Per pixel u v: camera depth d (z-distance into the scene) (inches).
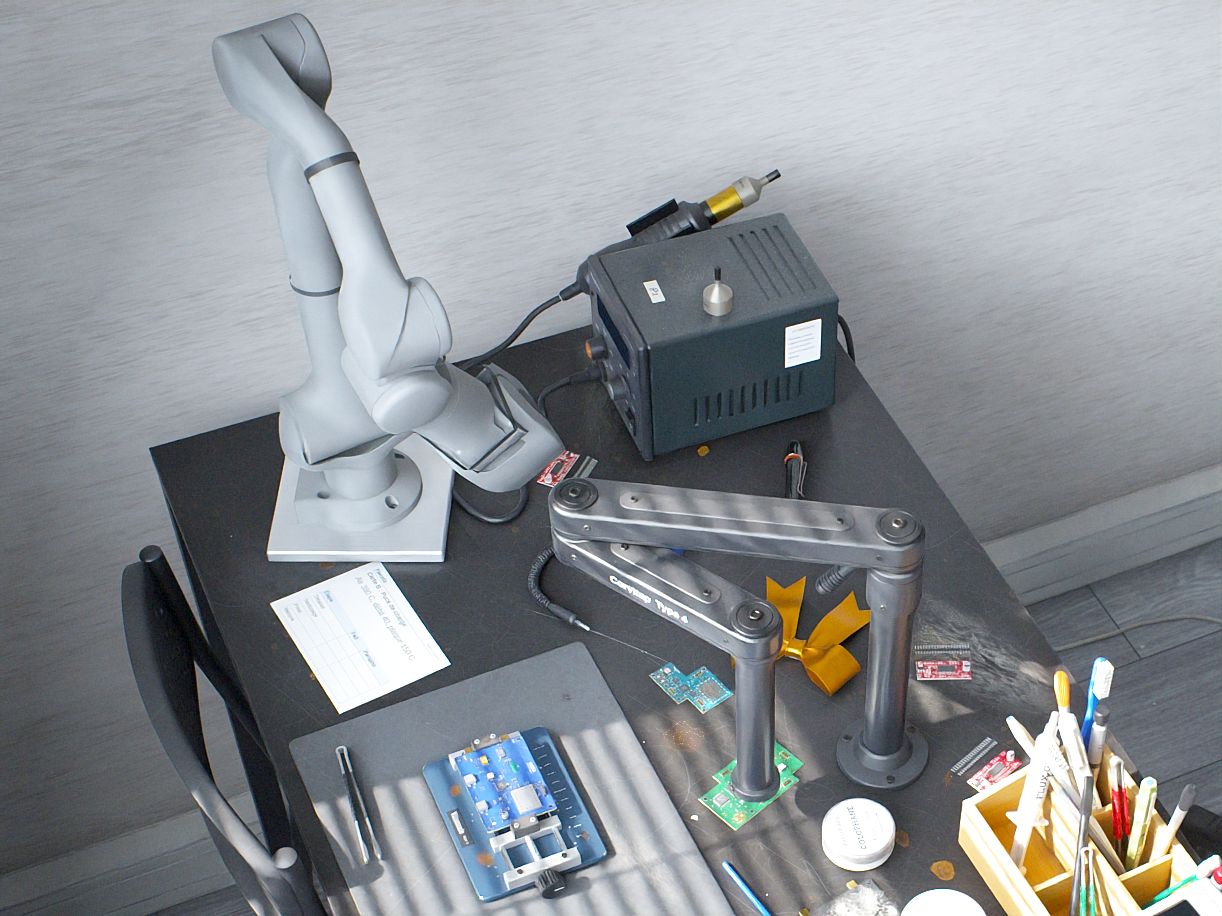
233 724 93.39
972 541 81.95
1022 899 69.53
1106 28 94.05
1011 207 99.11
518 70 81.56
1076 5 92.31
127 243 78.96
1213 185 104.53
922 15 88.78
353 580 78.75
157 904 102.70
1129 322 108.86
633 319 80.02
